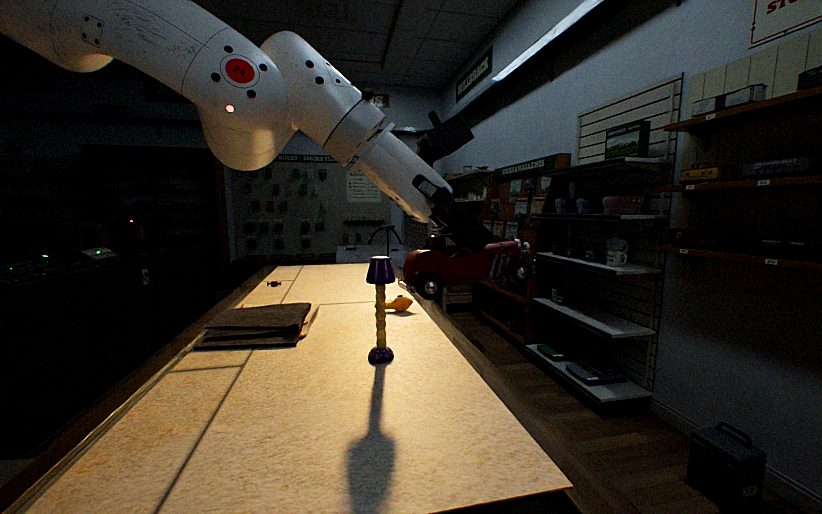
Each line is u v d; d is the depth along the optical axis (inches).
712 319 69.30
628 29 86.67
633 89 85.80
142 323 105.63
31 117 191.61
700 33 69.79
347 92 14.74
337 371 21.19
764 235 59.99
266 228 219.99
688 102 72.10
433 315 34.19
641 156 77.48
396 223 242.57
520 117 138.28
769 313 60.06
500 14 146.64
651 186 81.11
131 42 10.38
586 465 14.21
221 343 24.74
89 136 198.36
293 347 24.85
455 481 12.64
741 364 64.52
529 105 131.64
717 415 68.96
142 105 201.80
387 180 14.92
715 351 68.94
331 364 22.14
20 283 67.42
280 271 54.98
